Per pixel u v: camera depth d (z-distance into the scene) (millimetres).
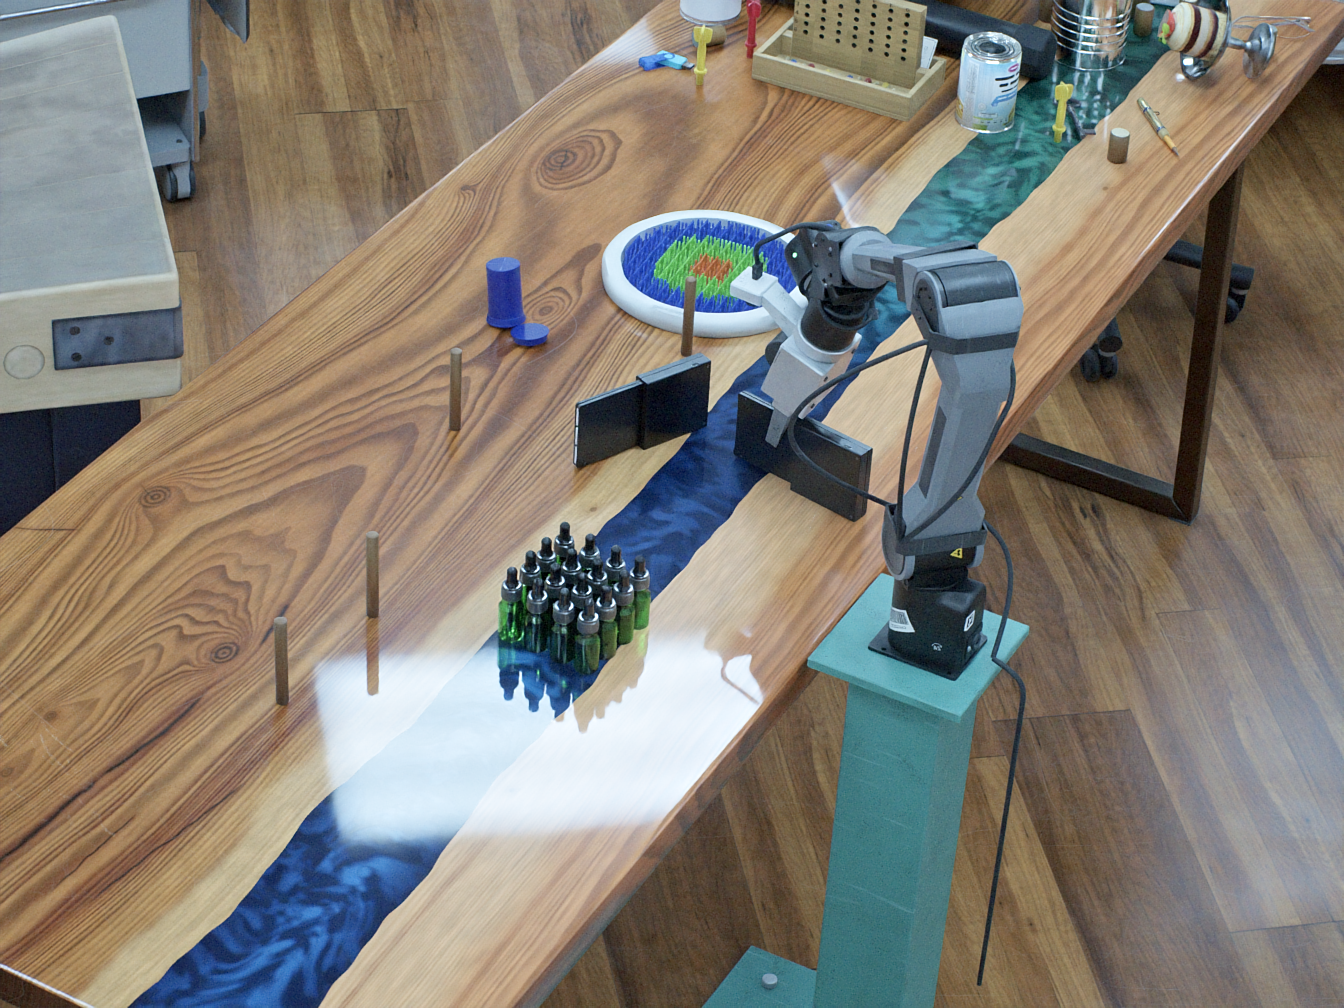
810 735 4345
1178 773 4320
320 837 3006
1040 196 4007
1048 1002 3961
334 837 3007
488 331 3699
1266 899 4129
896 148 4082
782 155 4052
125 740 3099
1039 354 3721
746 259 3821
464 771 3091
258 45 5791
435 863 2986
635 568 3243
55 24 5037
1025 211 3976
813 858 4150
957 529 3147
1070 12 4237
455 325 3705
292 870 2968
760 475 3502
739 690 3210
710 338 3711
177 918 2908
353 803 3046
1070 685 4458
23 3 4993
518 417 3565
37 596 3269
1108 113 4186
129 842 2985
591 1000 3925
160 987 2837
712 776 3116
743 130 4097
